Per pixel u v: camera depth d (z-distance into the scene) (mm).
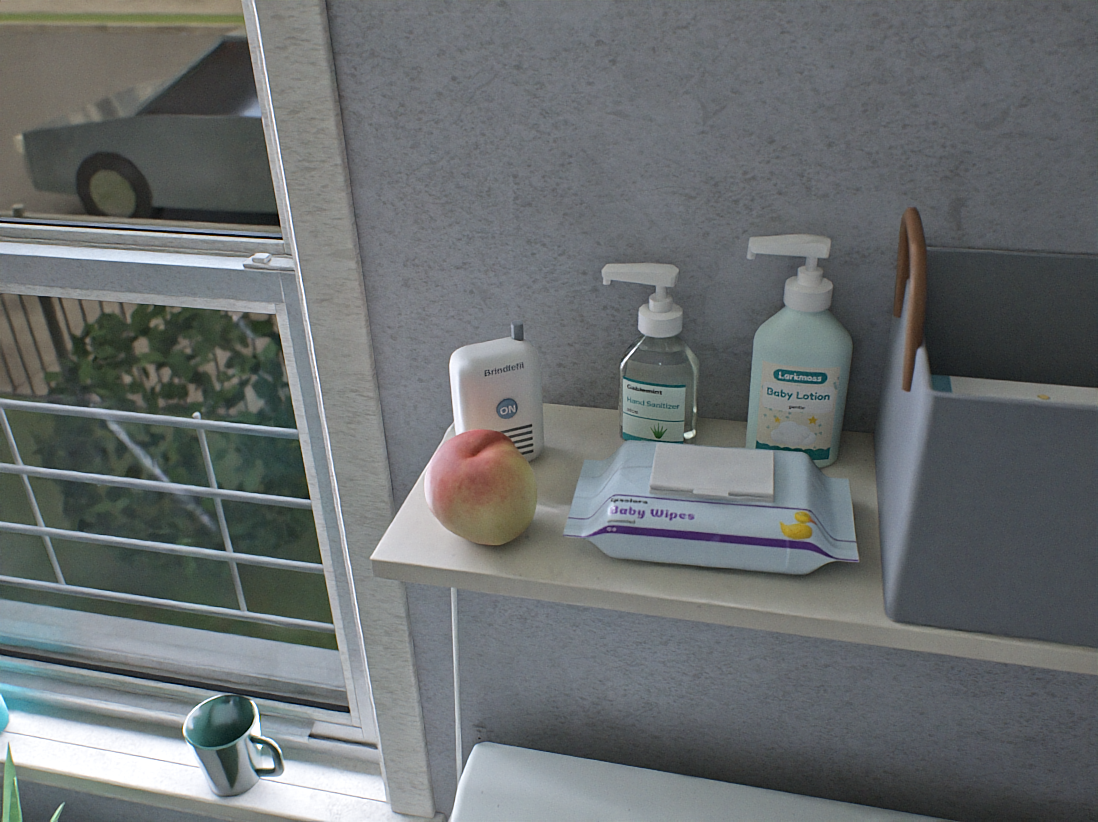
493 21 754
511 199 822
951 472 589
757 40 718
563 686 1091
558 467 822
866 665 980
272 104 815
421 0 758
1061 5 664
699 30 723
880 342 810
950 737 1001
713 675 1032
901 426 659
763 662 1008
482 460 704
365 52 788
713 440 850
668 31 728
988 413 565
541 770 1049
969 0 674
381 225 861
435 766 1210
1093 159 706
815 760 1059
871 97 719
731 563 688
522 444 806
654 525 687
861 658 977
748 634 994
